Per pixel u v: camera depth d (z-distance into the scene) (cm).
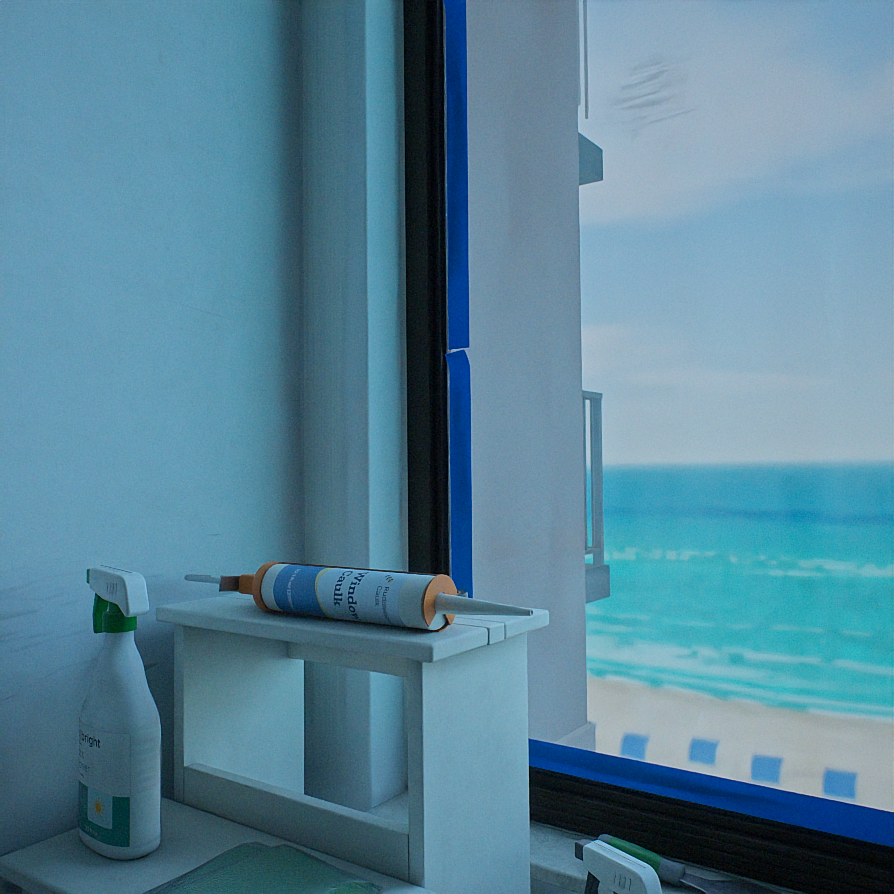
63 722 91.4
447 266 120.7
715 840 93.9
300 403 122.3
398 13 122.8
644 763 101.7
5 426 87.2
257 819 88.1
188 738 96.0
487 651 85.1
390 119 120.6
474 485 159.4
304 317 122.1
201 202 108.7
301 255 122.8
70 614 92.4
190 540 105.7
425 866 75.6
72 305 93.6
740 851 92.5
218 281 110.6
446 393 119.8
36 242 90.5
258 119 117.1
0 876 85.5
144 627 100.0
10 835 86.4
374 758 113.9
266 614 90.5
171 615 95.3
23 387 88.9
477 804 82.8
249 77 116.0
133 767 80.7
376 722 114.4
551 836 103.4
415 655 75.0
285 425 119.7
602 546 518.7
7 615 86.8
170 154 104.9
